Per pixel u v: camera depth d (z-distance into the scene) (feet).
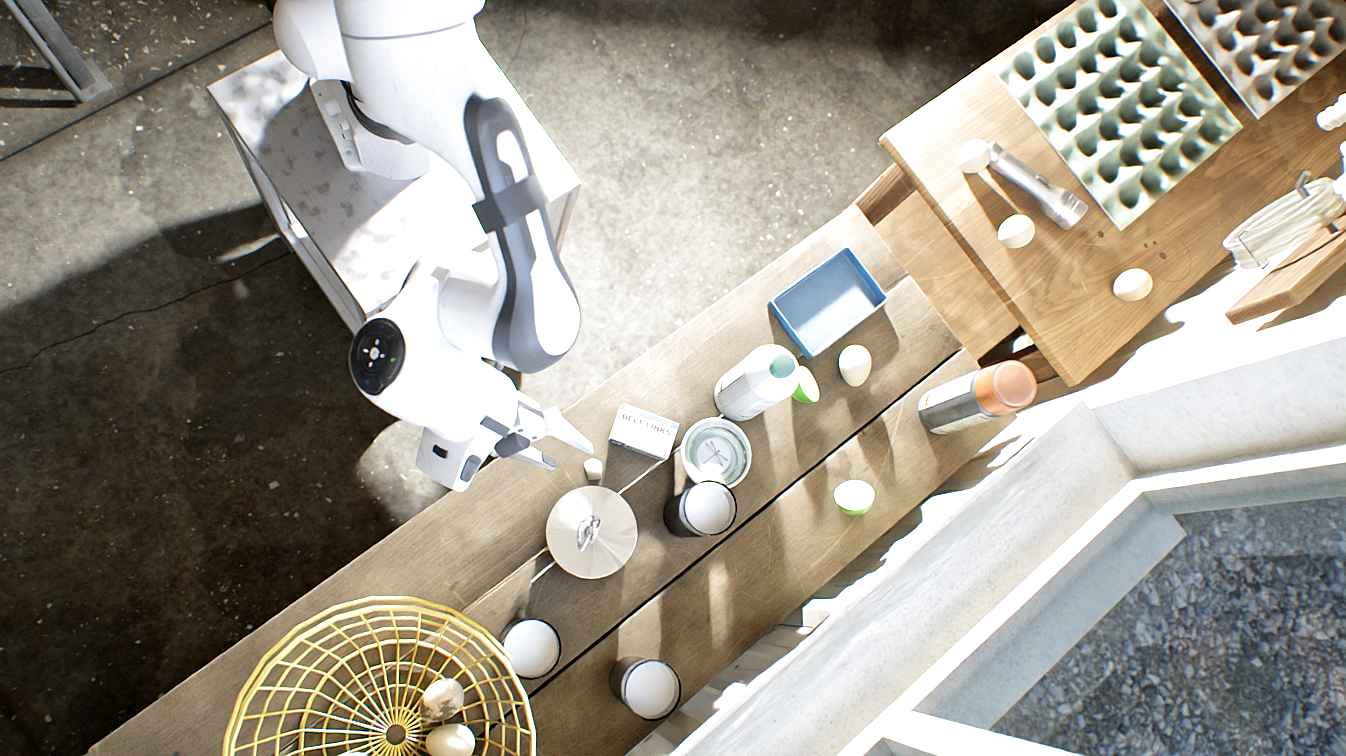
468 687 3.742
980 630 3.473
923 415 4.350
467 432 3.098
